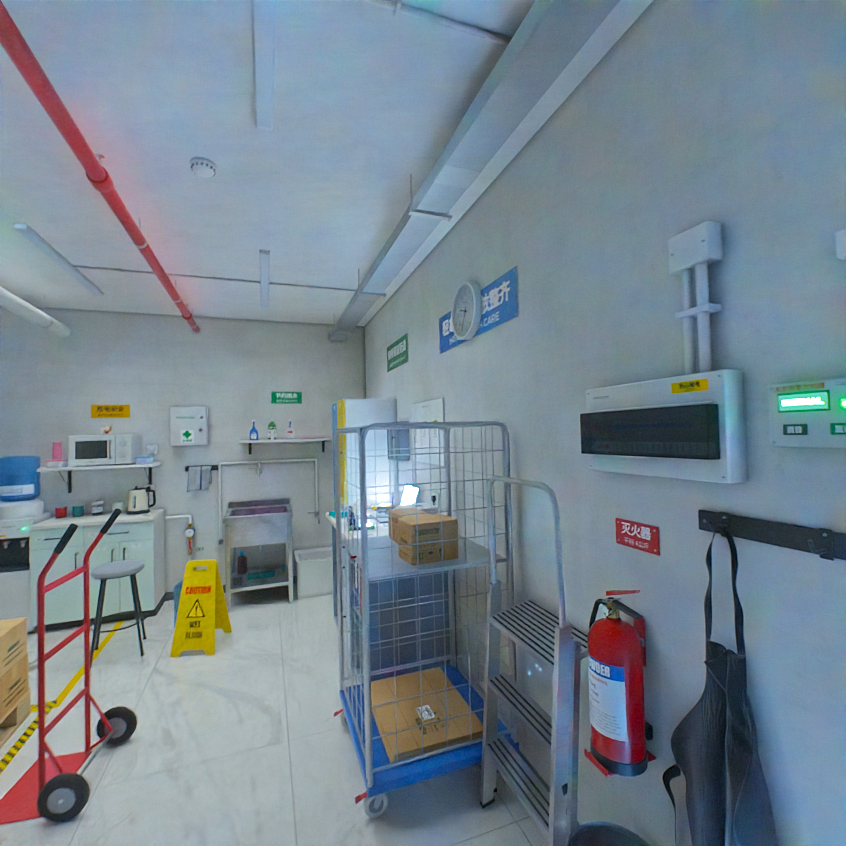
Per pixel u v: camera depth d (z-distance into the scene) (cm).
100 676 278.9
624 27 130.2
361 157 188.1
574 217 154.4
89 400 392.3
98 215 230.4
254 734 220.7
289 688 260.4
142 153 181.6
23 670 235.4
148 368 408.7
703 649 111.1
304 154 185.1
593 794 149.9
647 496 126.8
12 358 374.5
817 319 87.1
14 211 224.2
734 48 101.4
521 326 187.3
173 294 311.9
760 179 96.6
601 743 122.1
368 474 357.3
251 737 218.5
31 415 377.7
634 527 130.9
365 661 166.0
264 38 127.4
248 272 315.3
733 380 99.4
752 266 98.5
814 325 87.6
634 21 128.3
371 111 161.5
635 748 118.9
